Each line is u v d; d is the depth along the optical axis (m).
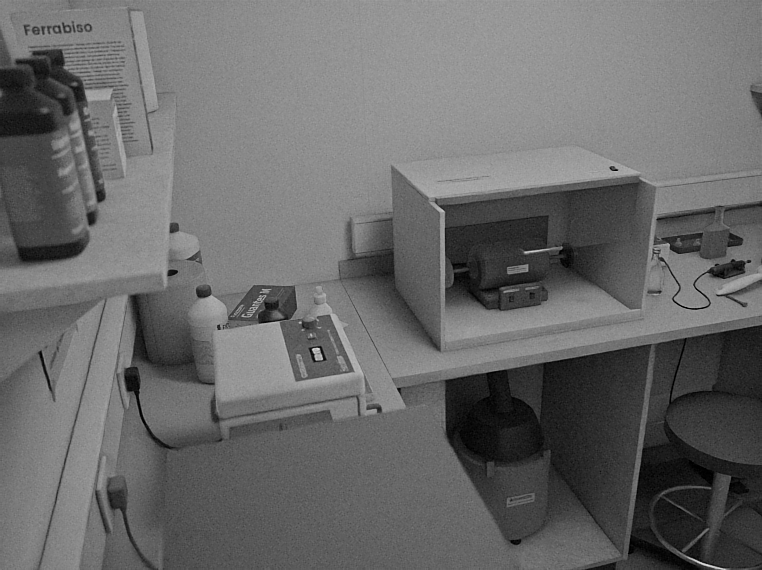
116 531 1.195
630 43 2.099
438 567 0.532
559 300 1.934
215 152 1.918
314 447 0.673
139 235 0.766
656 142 2.253
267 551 0.553
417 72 1.972
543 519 2.213
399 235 1.944
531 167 1.837
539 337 1.763
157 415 1.511
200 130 1.886
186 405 1.542
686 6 2.098
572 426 2.320
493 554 0.541
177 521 0.588
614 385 2.023
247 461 0.658
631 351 1.911
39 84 0.737
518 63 2.036
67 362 1.176
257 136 1.930
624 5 2.048
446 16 1.932
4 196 0.674
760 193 2.374
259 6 1.804
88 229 0.746
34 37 1.022
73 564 0.871
